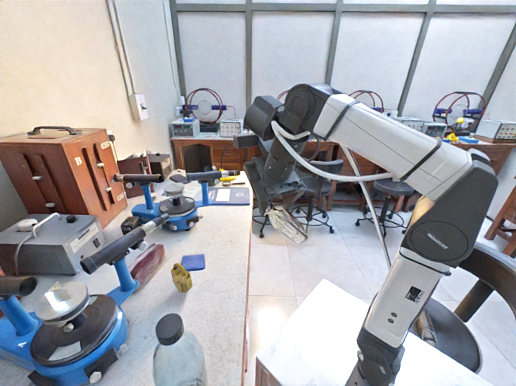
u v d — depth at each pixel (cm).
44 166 74.9
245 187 129.9
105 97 137.7
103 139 91.8
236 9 232.5
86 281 70.1
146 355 51.6
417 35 241.6
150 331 56.5
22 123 89.4
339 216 266.4
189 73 263.0
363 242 224.1
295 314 58.2
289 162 41.6
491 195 22.3
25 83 90.3
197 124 251.4
